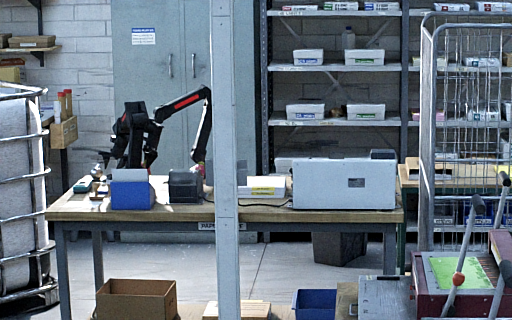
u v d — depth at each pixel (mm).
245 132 6783
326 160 4292
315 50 6740
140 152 4525
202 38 6643
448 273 3016
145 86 6725
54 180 7395
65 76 7213
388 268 4390
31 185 5518
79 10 7101
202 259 6611
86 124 7292
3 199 5429
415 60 6699
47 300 5688
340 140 7279
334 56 7141
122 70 6703
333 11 6606
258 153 6998
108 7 7093
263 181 4664
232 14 4055
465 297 2843
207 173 4255
